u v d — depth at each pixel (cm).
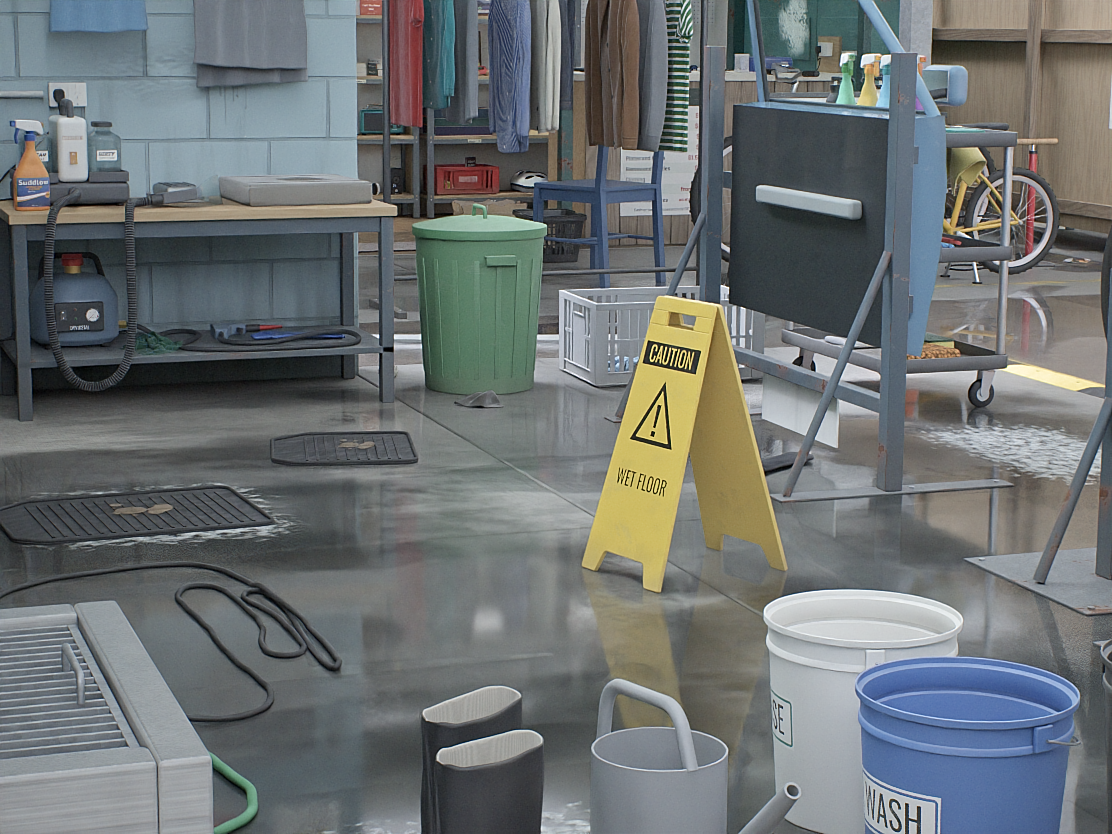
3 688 270.3
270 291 738.4
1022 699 309.0
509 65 917.1
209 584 469.3
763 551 506.7
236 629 438.1
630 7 903.8
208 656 419.4
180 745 244.2
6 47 696.7
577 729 377.7
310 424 661.7
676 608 456.8
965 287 1019.5
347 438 636.7
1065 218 1194.7
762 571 488.2
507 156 1400.2
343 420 668.7
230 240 730.9
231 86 722.5
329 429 653.8
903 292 561.2
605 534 485.6
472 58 890.8
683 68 922.7
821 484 580.9
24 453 614.4
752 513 489.7
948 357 698.0
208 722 380.0
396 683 403.2
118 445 626.9
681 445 470.4
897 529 529.1
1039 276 1066.4
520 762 252.1
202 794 241.4
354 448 621.9
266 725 378.6
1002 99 1249.0
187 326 731.0
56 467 595.5
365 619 446.1
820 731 326.3
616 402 703.9
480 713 276.4
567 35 911.3
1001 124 1034.2
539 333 858.6
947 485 577.9
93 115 709.3
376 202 703.4
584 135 1185.3
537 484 578.2
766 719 383.8
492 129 935.3
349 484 576.5
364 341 707.3
